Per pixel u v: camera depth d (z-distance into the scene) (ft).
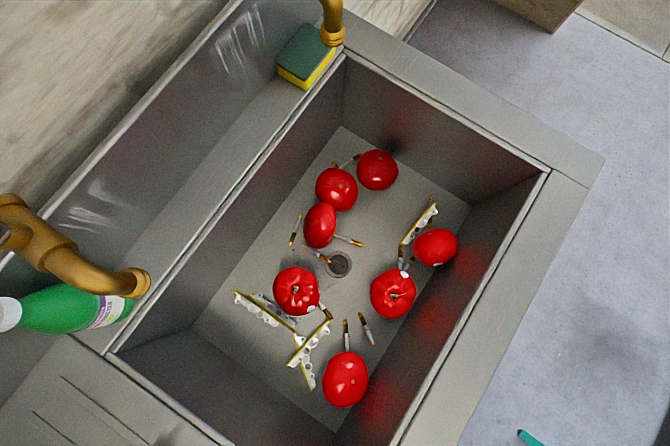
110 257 1.407
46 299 1.054
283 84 1.708
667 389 4.169
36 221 0.691
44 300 1.047
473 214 2.300
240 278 2.297
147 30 1.157
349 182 2.238
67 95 1.046
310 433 1.888
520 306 1.503
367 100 2.033
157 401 1.384
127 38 1.110
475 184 2.152
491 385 4.124
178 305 1.762
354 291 2.299
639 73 5.132
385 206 2.434
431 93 1.719
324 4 0.861
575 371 4.185
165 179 1.424
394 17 3.710
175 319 1.852
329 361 2.056
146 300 1.475
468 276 1.696
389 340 2.237
